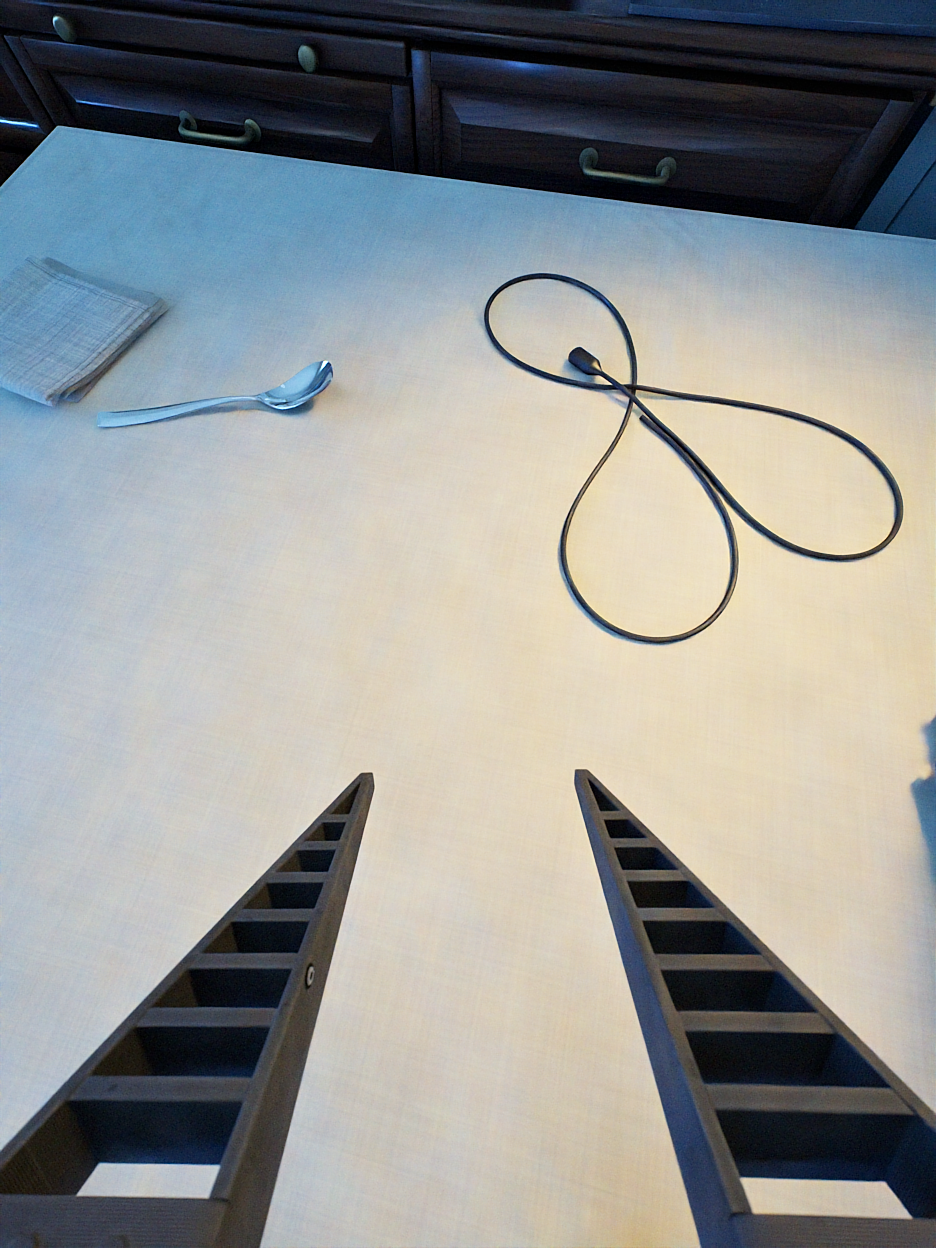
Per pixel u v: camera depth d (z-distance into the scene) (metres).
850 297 0.466
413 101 0.586
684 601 0.353
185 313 0.468
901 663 0.335
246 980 0.107
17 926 0.283
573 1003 0.267
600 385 0.424
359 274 0.486
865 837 0.295
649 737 0.318
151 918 0.284
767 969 0.101
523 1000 0.267
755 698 0.327
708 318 0.458
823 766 0.311
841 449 0.401
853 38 0.461
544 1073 0.256
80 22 0.588
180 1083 0.086
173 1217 0.070
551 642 0.343
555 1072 0.256
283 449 0.407
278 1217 0.237
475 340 0.451
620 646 0.341
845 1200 0.238
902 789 0.305
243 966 0.106
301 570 0.366
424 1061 0.258
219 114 0.640
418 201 0.528
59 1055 0.261
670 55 0.499
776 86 0.503
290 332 0.457
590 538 0.373
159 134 0.681
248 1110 0.081
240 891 0.288
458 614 0.351
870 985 0.269
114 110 0.662
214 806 0.305
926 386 0.425
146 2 0.558
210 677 0.336
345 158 0.652
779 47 0.473
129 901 0.287
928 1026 0.262
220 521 0.382
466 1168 0.243
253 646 0.344
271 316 0.465
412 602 0.355
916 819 0.299
